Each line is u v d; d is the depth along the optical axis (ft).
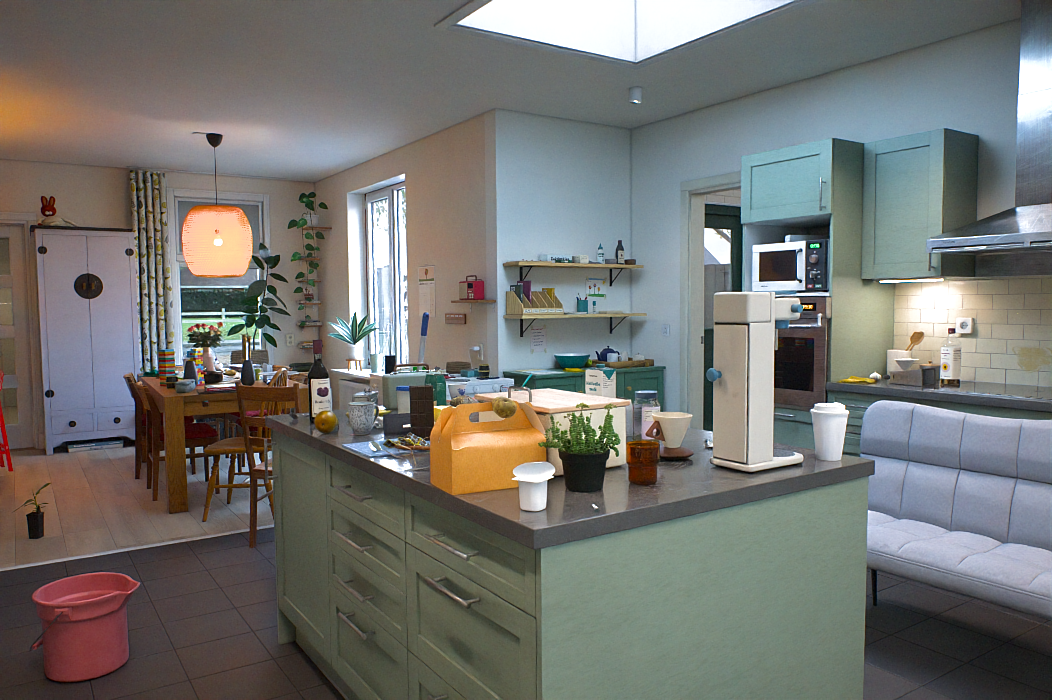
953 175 12.574
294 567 9.411
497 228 18.079
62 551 13.943
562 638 4.993
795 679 6.357
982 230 11.609
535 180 18.591
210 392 16.848
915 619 10.643
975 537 9.557
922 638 10.040
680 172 18.737
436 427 5.984
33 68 14.462
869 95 14.563
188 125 19.238
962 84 13.134
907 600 11.323
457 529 5.843
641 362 19.070
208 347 20.908
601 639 5.176
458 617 5.896
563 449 5.750
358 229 26.115
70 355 23.219
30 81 15.292
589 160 19.449
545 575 4.892
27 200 23.582
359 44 13.392
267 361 27.363
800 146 13.586
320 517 8.420
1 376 20.569
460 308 19.694
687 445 7.571
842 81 15.017
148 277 25.402
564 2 13.546
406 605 6.635
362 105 17.513
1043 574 8.220
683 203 18.630
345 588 7.450
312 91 16.313
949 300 13.468
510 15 12.960
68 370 23.211
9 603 11.489
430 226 20.873
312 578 8.842
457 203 19.576
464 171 19.206
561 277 19.163
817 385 13.433
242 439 16.912
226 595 11.787
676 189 18.875
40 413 24.032
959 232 11.889
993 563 8.553
